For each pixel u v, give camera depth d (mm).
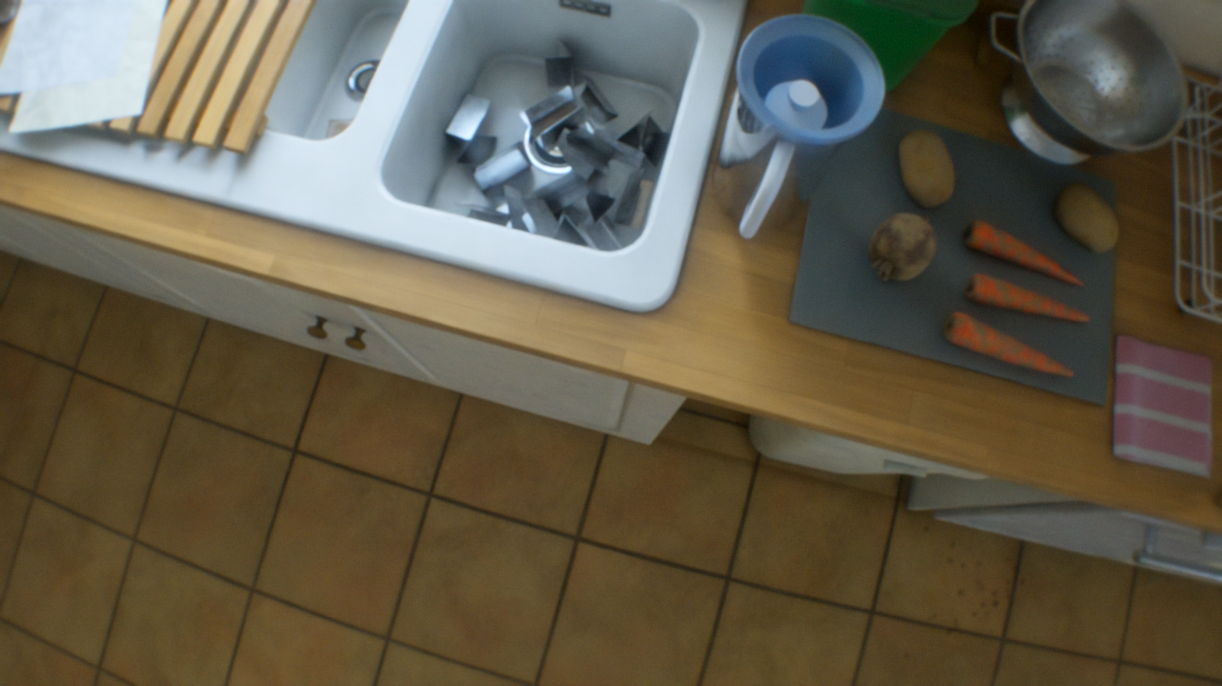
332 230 809
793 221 818
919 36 726
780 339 786
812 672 1528
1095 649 1521
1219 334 785
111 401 1678
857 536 1600
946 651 1532
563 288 789
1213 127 785
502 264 794
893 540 1597
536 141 1034
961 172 827
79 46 845
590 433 1661
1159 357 768
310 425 1666
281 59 831
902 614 1556
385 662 1537
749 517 1613
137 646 1534
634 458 1647
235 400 1680
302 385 1688
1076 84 831
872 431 761
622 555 1596
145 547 1592
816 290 791
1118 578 1561
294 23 844
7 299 1747
